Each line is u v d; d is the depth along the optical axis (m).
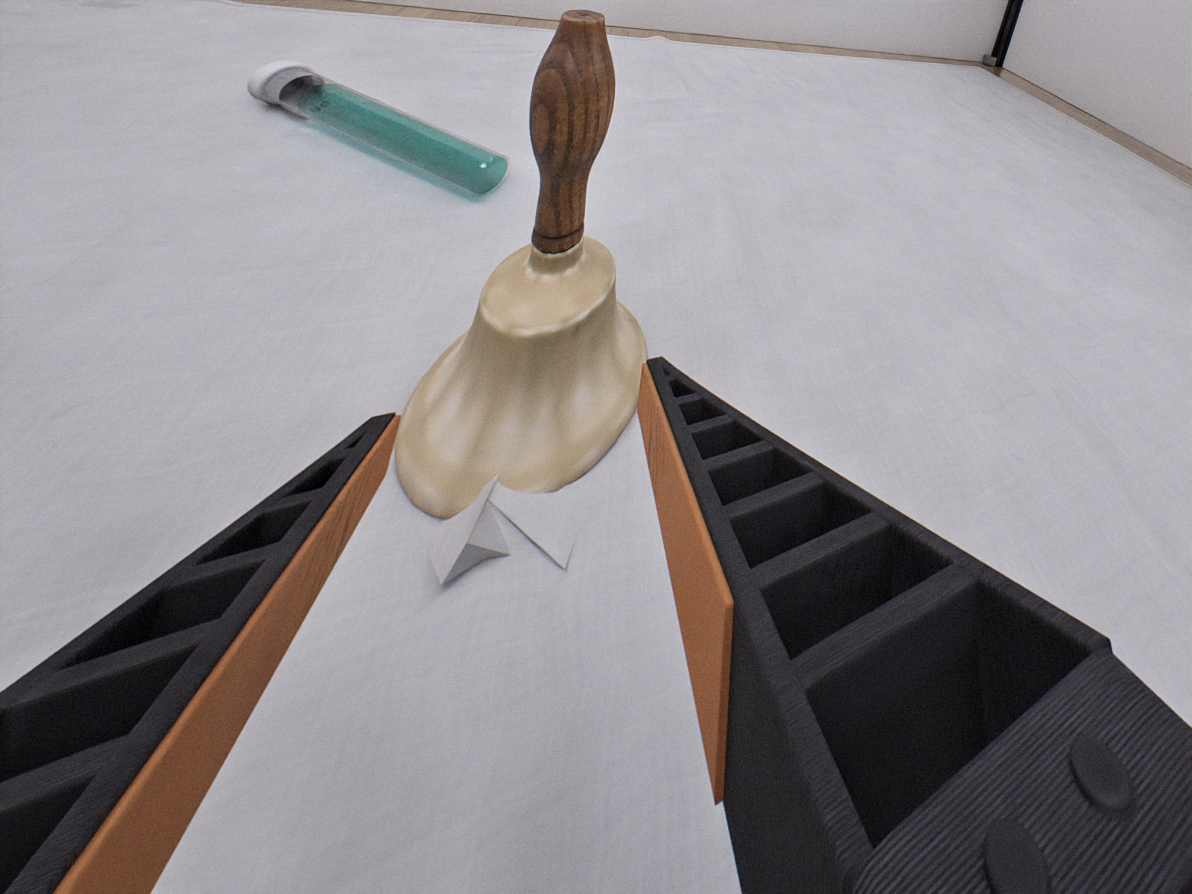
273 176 0.242
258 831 0.091
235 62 0.330
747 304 0.227
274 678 0.107
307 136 0.276
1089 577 0.160
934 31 0.823
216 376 0.157
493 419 0.146
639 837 0.098
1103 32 0.718
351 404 0.158
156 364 0.156
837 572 0.057
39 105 0.251
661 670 0.120
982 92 0.695
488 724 0.107
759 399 0.184
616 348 0.177
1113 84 0.693
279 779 0.096
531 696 0.112
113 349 0.158
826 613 0.055
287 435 0.147
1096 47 0.725
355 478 0.073
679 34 0.626
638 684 0.117
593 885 0.092
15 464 0.128
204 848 0.088
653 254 0.252
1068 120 0.662
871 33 0.767
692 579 0.061
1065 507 0.180
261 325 0.175
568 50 0.141
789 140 0.411
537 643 0.120
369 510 0.136
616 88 0.429
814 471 0.072
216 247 0.199
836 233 0.304
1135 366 0.255
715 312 0.221
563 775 0.102
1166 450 0.212
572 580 0.131
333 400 0.158
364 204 0.239
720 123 0.411
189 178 0.229
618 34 0.570
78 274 0.177
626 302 0.220
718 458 0.075
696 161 0.345
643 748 0.108
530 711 0.110
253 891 0.086
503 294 0.154
